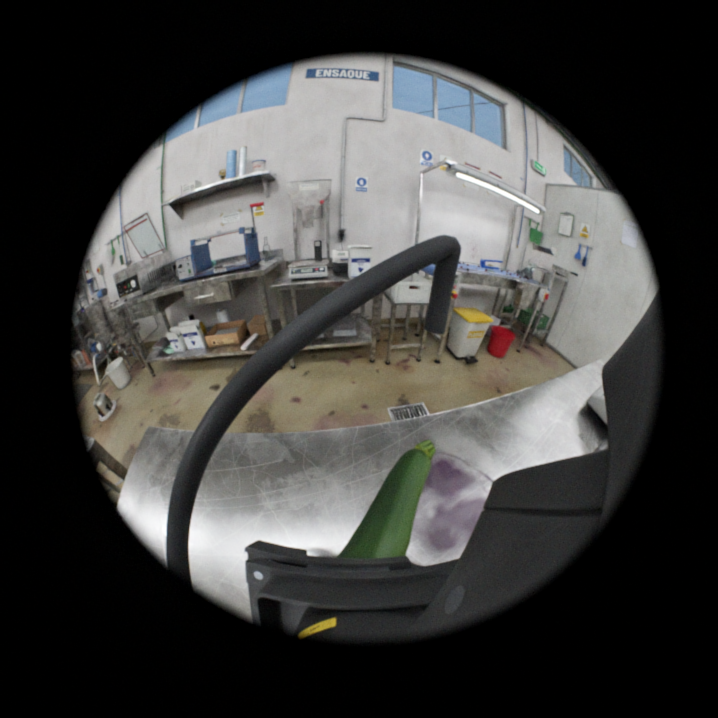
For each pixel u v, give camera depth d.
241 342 1.549
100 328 0.928
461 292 2.299
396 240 1.825
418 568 0.052
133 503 0.077
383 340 2.080
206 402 1.211
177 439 0.176
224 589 0.055
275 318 2.041
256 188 1.260
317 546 0.117
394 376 1.611
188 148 0.731
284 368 1.630
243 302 1.853
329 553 0.112
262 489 0.156
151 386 1.215
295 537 0.121
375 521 0.115
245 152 0.919
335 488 0.169
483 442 0.212
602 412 0.187
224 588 0.056
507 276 1.420
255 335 1.597
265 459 0.186
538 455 0.181
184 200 1.010
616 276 0.969
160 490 0.111
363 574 0.050
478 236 1.903
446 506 0.150
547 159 1.216
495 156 1.304
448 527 0.131
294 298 1.842
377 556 0.087
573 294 1.653
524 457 0.184
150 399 1.090
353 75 0.658
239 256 1.526
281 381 1.494
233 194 1.223
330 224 1.626
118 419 0.791
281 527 0.127
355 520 0.142
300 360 1.737
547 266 1.574
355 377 1.584
